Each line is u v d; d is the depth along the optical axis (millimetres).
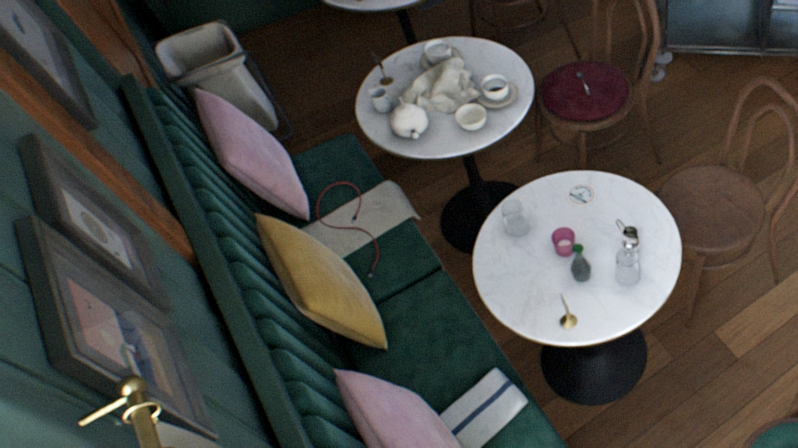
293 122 3131
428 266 2140
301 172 2358
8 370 681
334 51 3440
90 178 1252
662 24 3075
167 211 1541
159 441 664
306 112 3171
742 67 3454
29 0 1494
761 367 2456
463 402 1851
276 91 3251
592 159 3044
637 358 2441
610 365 2399
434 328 2009
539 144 2923
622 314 1745
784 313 2593
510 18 3643
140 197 1401
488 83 2205
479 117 2145
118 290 1005
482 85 2173
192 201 1634
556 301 1763
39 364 735
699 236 2253
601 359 2397
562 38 3553
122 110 1829
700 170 2428
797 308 2608
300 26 3551
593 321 1731
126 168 1525
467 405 1847
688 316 2489
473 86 2240
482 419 1826
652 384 2404
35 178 984
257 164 2004
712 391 2395
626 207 1958
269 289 1670
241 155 1956
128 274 1066
